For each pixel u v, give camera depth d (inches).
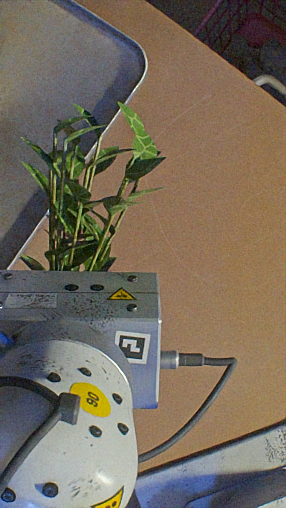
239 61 59.48
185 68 27.50
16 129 27.78
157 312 15.46
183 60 27.51
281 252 27.18
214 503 26.59
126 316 15.27
